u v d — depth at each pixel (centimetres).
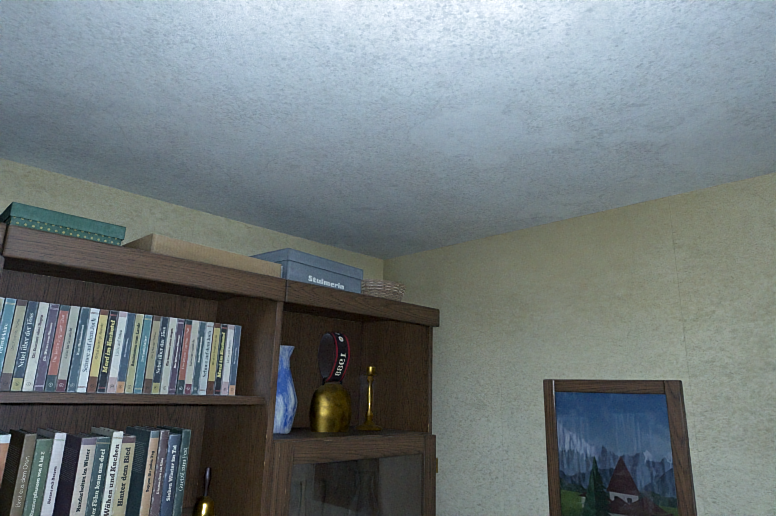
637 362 134.3
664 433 125.0
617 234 144.7
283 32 78.6
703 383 122.8
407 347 178.4
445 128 105.5
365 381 190.0
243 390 137.3
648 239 138.4
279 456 124.9
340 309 145.1
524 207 148.3
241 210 158.1
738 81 87.1
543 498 145.0
